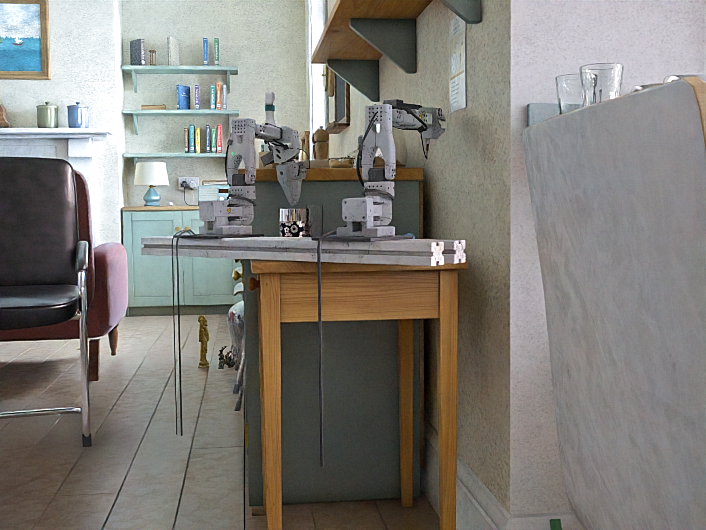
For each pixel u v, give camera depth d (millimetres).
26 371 4085
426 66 2264
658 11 1584
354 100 3732
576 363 733
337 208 2184
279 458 1678
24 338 3809
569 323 735
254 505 2205
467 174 1870
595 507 750
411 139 2485
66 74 5909
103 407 3325
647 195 540
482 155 1750
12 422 3106
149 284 6091
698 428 528
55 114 5779
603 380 669
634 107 535
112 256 3959
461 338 1950
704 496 533
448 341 1704
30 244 3054
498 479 1681
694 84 478
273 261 1639
